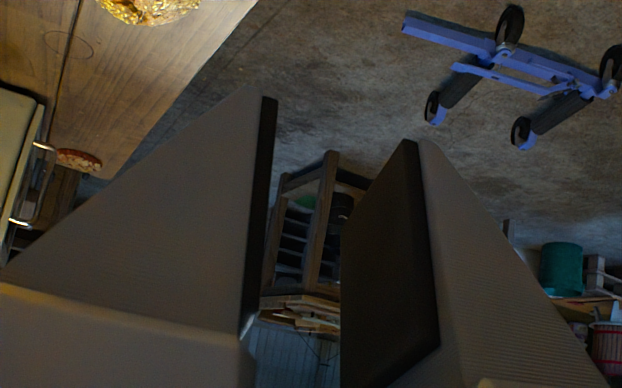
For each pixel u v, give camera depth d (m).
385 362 0.054
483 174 2.966
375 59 2.094
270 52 2.174
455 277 0.052
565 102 1.923
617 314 4.088
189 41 0.621
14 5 0.592
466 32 1.825
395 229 0.060
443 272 0.052
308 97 2.486
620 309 4.396
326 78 2.297
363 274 0.065
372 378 0.056
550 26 1.699
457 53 1.954
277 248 3.371
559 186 2.925
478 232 0.057
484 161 2.803
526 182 2.959
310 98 2.492
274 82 2.405
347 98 2.432
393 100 2.375
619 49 1.669
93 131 0.956
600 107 2.091
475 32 1.815
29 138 0.804
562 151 2.524
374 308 0.060
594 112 2.137
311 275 2.828
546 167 2.727
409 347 0.050
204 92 2.608
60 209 2.389
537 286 0.055
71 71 0.739
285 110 2.652
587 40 1.721
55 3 0.579
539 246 4.073
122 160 1.088
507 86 2.094
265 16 1.944
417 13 1.780
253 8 1.908
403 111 2.454
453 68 1.749
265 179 0.053
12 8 0.599
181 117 2.937
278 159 3.295
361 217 0.070
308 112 2.631
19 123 0.798
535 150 2.571
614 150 2.406
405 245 0.057
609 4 1.534
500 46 1.641
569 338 0.052
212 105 2.732
